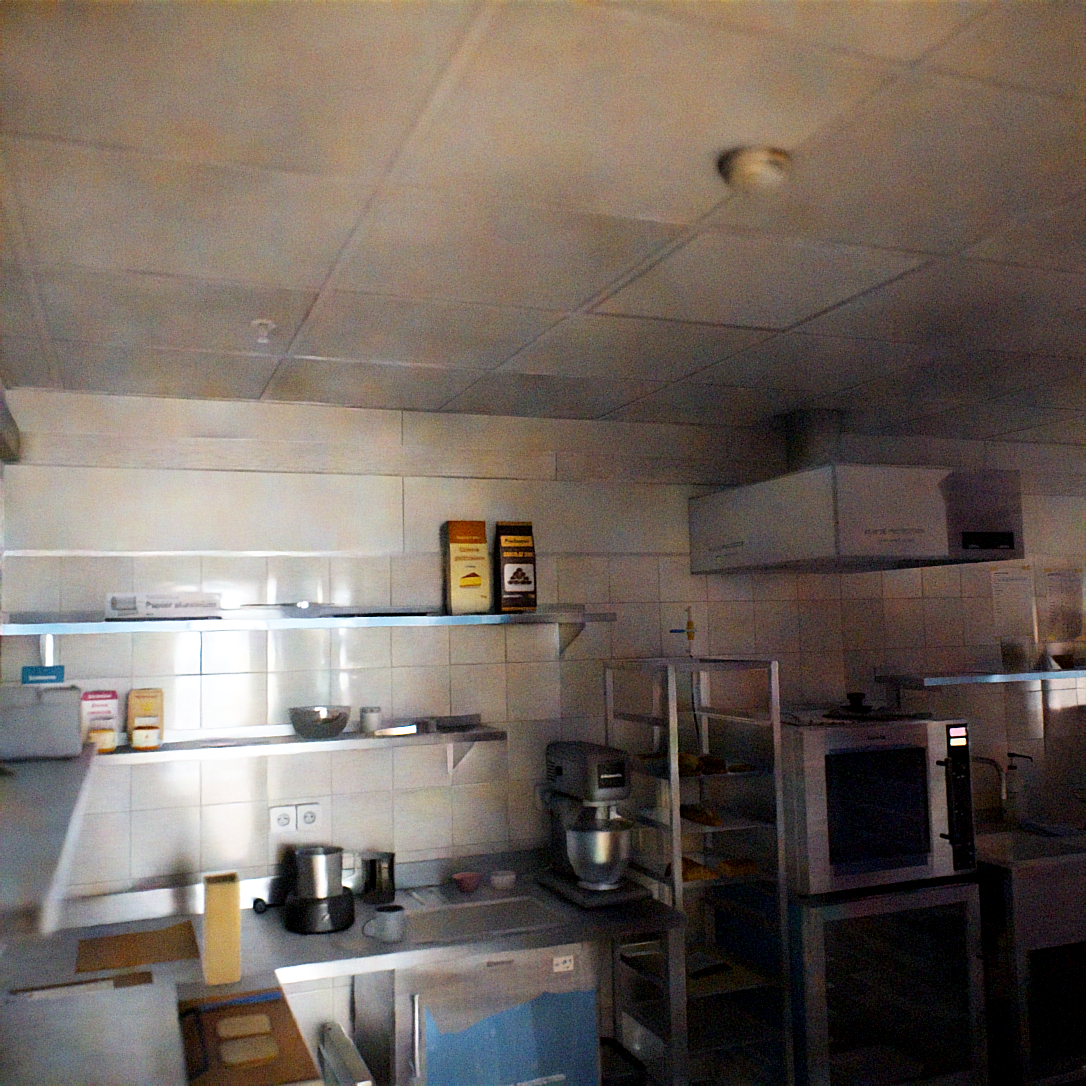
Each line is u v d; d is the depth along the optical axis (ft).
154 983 8.603
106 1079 6.348
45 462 10.541
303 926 9.818
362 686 11.639
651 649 12.950
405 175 5.840
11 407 10.606
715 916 12.761
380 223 6.521
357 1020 10.893
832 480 10.575
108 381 10.394
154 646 10.902
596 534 12.811
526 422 12.603
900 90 5.030
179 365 9.842
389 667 11.771
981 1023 11.686
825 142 5.559
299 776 11.317
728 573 13.202
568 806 11.382
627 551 12.942
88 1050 6.799
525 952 9.884
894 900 11.408
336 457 11.595
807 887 11.062
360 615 11.373
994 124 5.401
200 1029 7.026
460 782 11.947
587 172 5.858
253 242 6.787
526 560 11.939
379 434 11.944
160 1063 6.566
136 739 10.042
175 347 9.223
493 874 11.594
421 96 4.978
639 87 4.943
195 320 8.443
